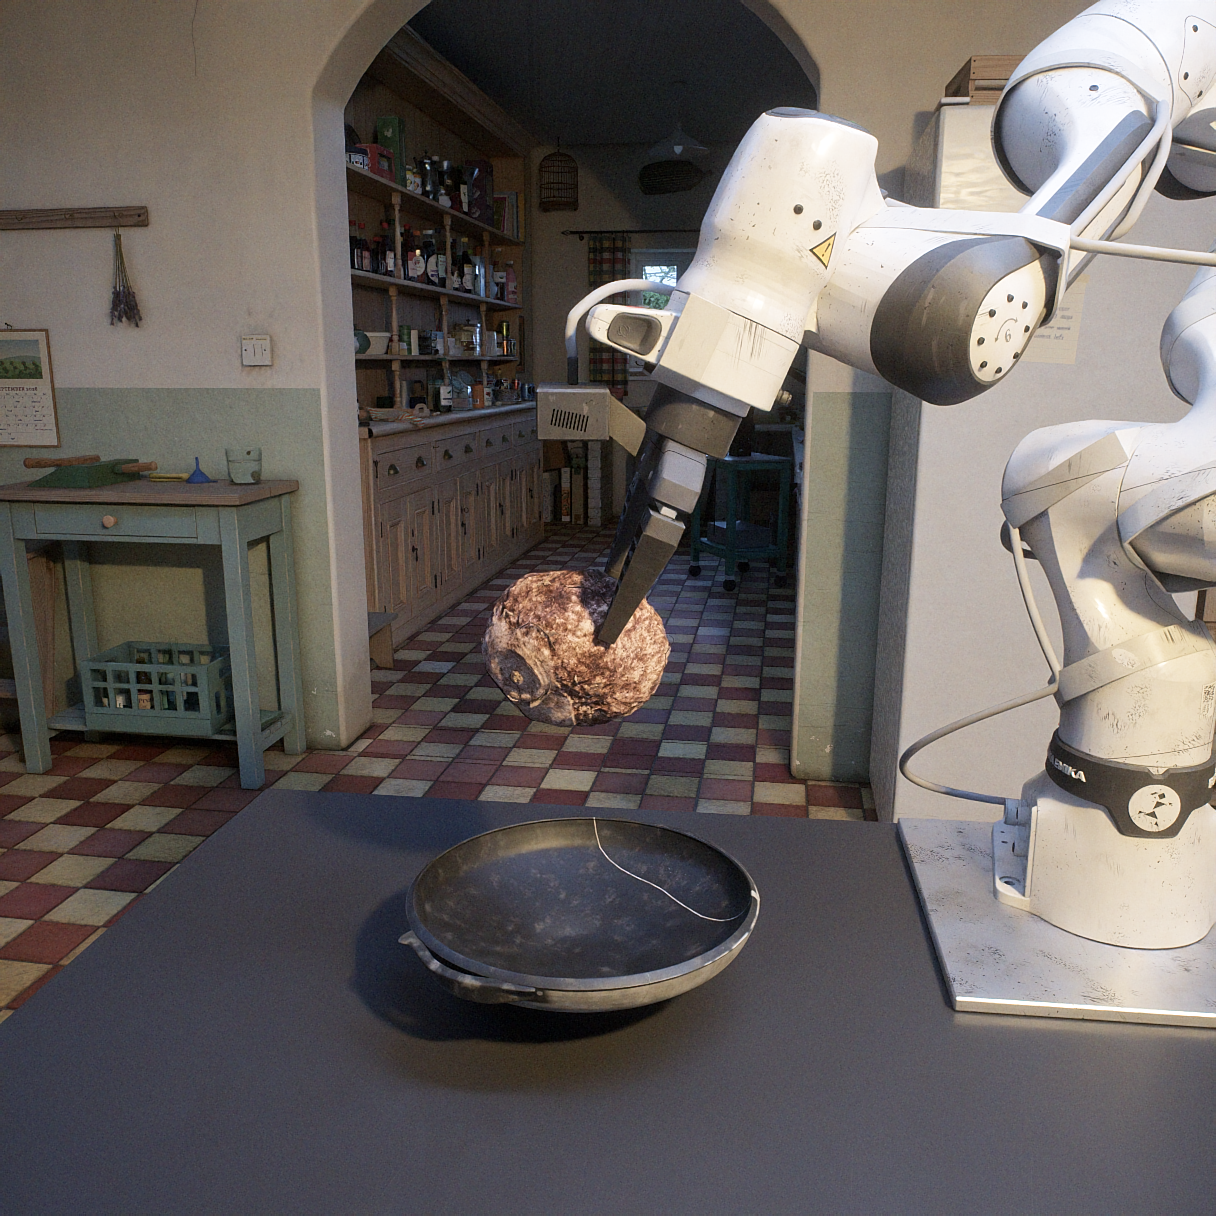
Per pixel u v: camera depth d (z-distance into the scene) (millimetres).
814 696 3108
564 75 6006
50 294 3200
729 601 5519
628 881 842
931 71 2694
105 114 3050
